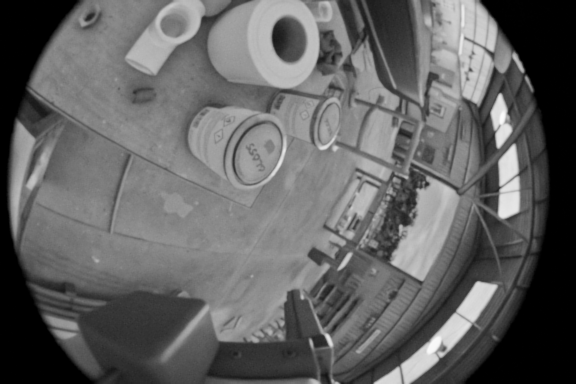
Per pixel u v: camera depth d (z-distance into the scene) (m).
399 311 5.562
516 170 2.500
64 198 0.506
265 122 0.242
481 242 4.412
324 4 0.258
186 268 1.424
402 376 2.728
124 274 0.943
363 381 4.206
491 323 1.177
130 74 0.170
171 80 0.223
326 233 4.259
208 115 0.256
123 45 0.138
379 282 6.305
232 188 0.421
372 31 1.084
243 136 0.222
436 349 1.780
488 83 3.997
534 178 1.308
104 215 0.748
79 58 0.093
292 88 0.421
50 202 0.424
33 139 0.103
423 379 1.854
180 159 0.296
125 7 0.101
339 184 3.427
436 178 6.760
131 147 0.220
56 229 0.470
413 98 2.060
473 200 2.672
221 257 1.734
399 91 2.193
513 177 2.628
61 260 0.498
